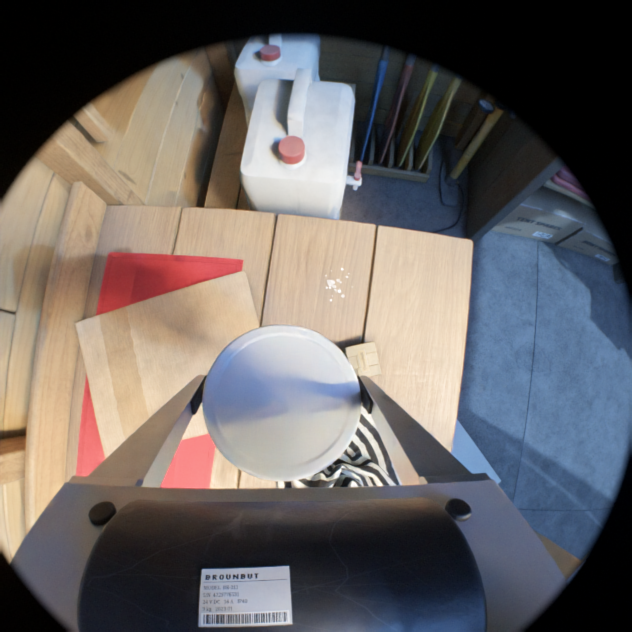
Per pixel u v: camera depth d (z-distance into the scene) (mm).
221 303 426
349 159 1272
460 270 417
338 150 525
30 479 367
